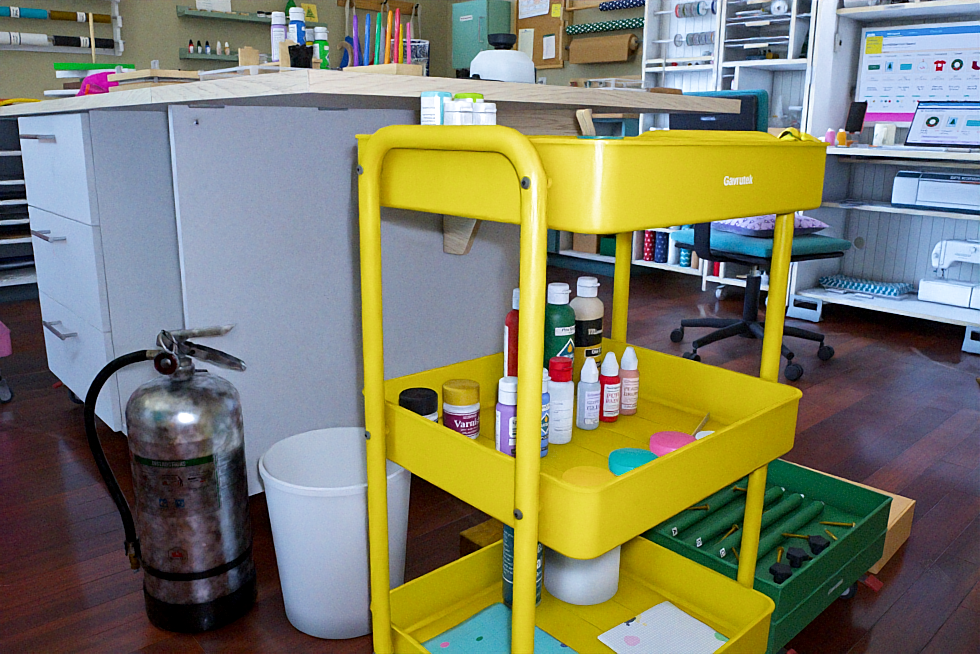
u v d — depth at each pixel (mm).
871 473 1844
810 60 3230
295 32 1535
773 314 929
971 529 1575
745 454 831
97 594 1323
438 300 1713
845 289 3468
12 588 1331
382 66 1272
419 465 830
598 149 587
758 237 2604
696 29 3726
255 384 1449
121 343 1735
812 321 3353
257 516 1611
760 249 2453
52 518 1580
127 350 1747
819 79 3251
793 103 3646
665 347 2924
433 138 686
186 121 1269
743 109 2349
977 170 3224
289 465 1317
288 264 1448
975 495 1727
